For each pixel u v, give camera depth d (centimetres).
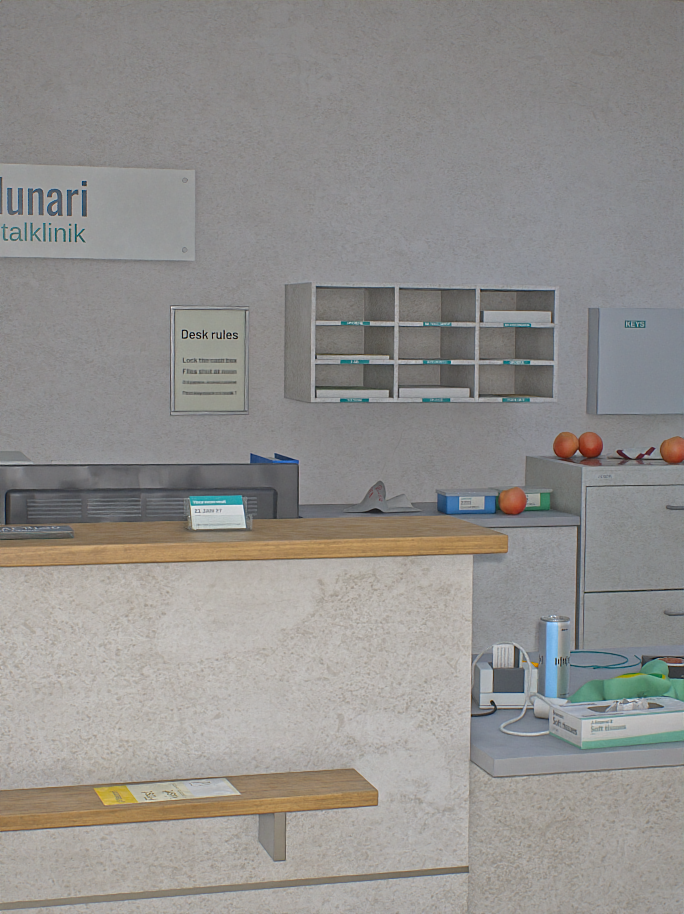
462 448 518.4
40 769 260.8
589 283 525.7
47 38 476.5
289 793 258.8
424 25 505.6
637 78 525.1
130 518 287.7
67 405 485.4
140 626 263.4
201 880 268.9
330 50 498.5
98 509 286.6
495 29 511.6
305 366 476.2
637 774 298.1
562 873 295.6
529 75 515.6
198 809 253.5
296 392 486.7
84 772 262.6
